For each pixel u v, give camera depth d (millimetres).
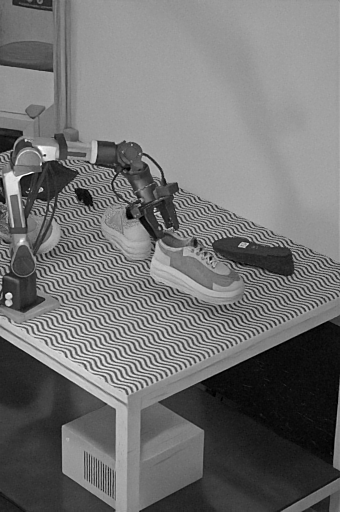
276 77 4185
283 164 4265
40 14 7279
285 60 4140
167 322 3897
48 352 3784
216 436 4527
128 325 3879
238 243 4197
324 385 4603
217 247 4195
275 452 4459
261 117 4275
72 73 4864
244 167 4389
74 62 4840
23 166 3730
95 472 4215
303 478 4347
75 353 3750
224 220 4438
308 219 4255
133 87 4657
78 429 4260
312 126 4137
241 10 4210
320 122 4110
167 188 3753
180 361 3727
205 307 3972
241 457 4433
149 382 3638
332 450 4665
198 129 4490
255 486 4307
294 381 4695
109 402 3667
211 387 4998
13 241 3845
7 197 3785
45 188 4595
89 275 4116
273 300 4014
